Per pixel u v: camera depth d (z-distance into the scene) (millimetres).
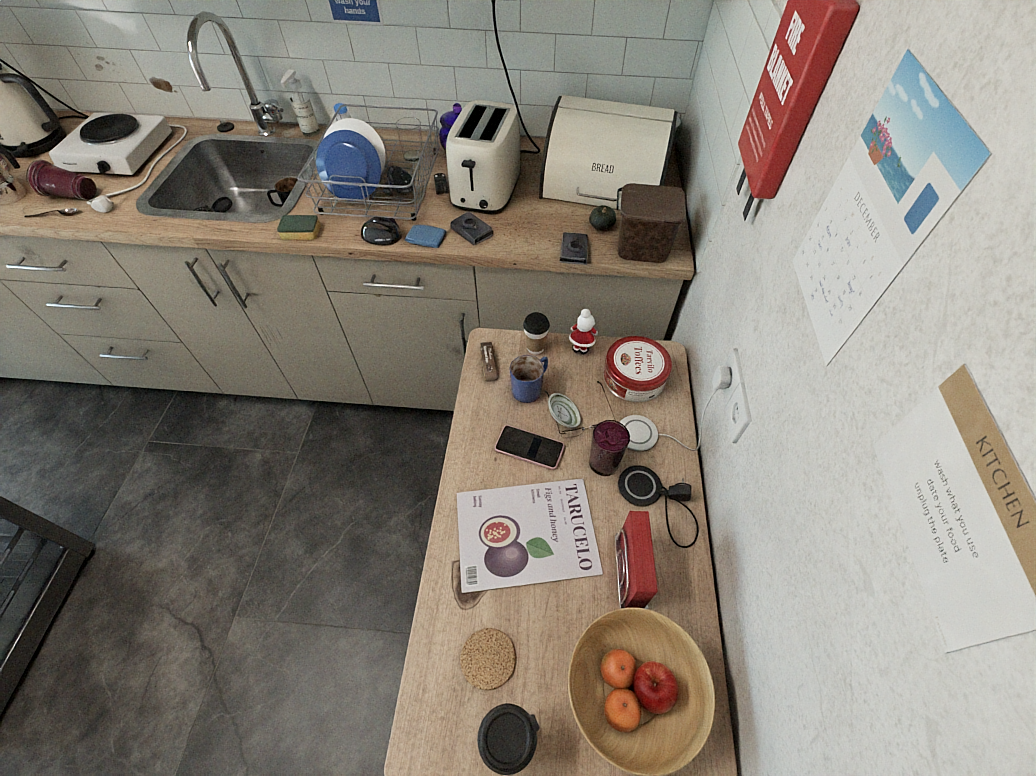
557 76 1560
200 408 2141
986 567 425
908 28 578
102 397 2165
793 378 790
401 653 1626
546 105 1632
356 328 1675
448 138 1347
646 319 1538
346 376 1898
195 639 1640
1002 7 453
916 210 540
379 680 1582
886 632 542
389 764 857
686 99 1585
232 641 1638
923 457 504
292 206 1470
